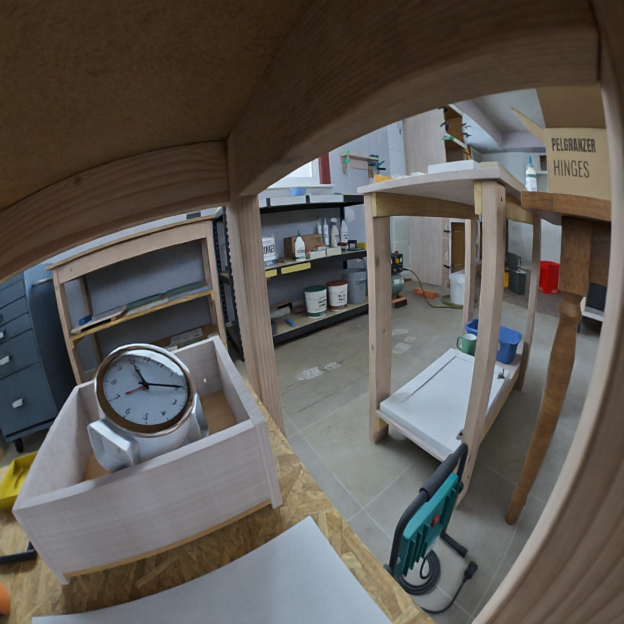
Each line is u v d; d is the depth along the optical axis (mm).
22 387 730
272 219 2276
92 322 1122
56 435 189
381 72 94
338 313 2215
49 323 953
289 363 1706
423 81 82
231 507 215
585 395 833
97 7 51
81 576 126
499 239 449
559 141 292
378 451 948
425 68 75
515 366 1009
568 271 336
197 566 180
